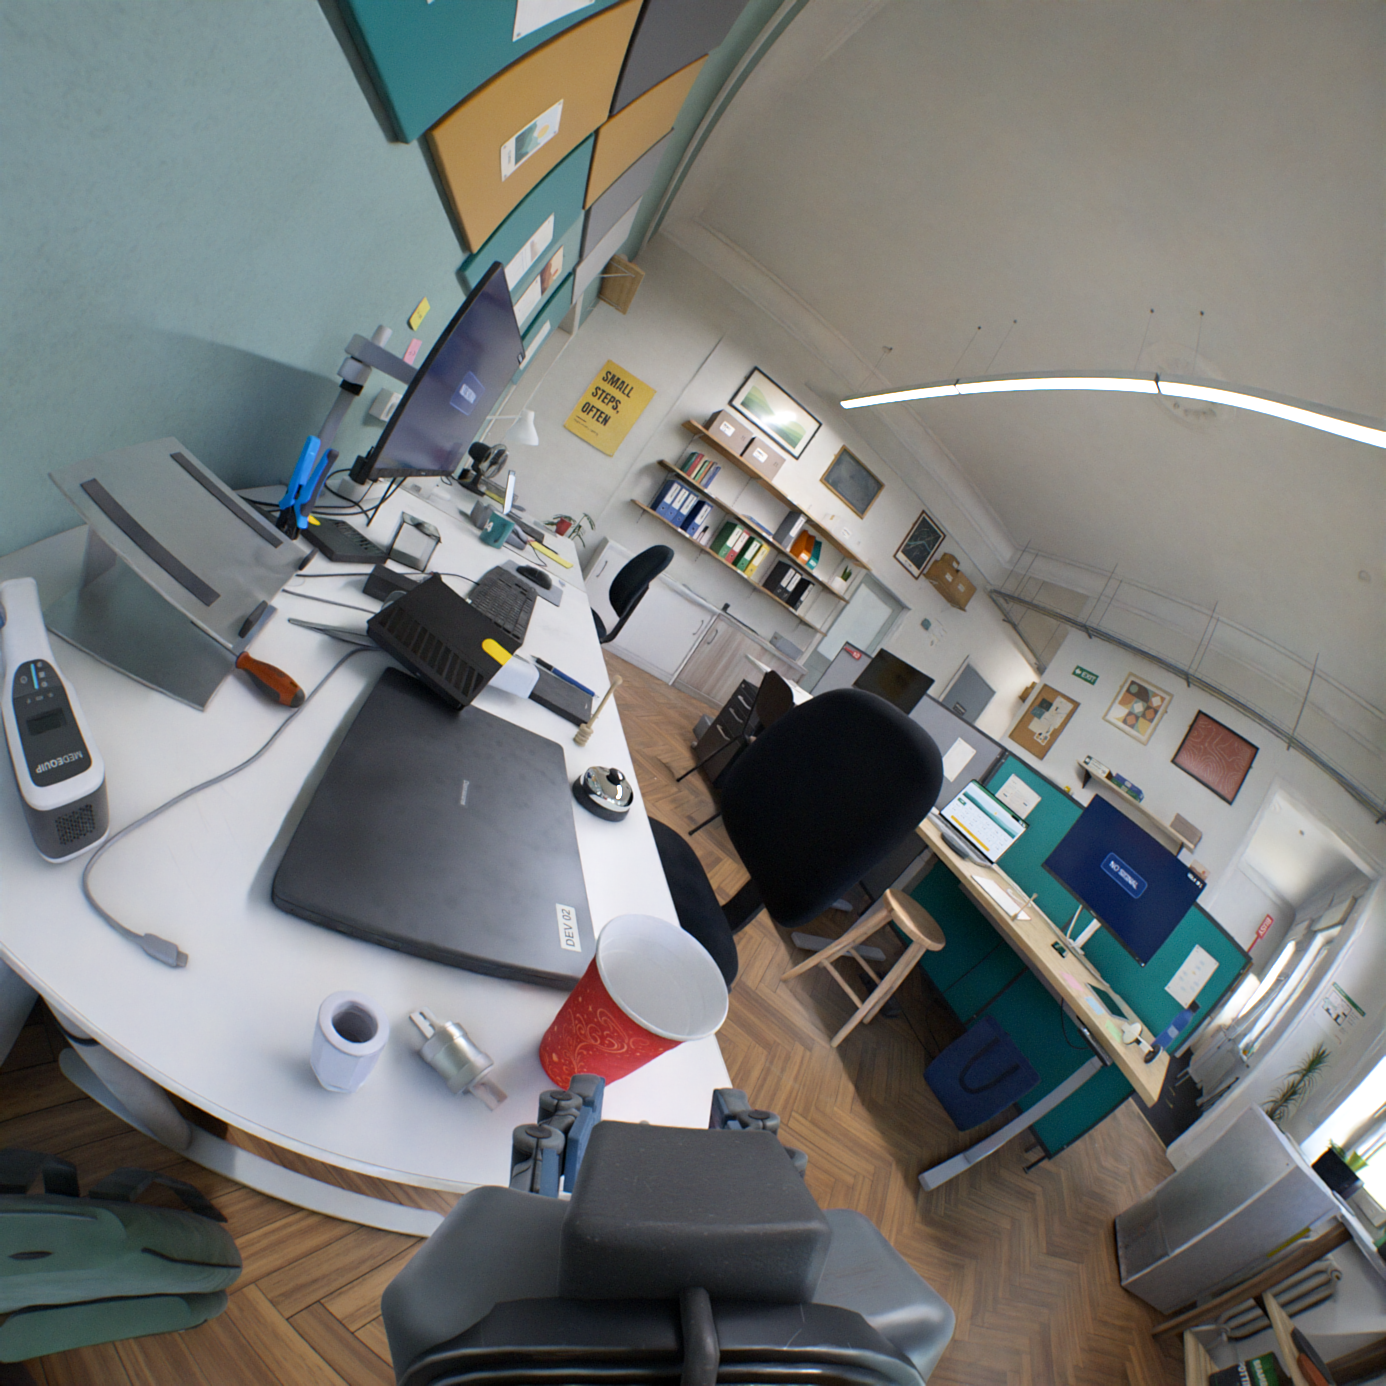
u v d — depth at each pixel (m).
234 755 0.270
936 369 3.257
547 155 0.744
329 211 0.377
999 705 6.279
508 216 0.891
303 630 0.453
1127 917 1.145
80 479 0.152
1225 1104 0.895
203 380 0.392
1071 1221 0.661
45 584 0.173
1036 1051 1.331
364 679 0.463
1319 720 1.491
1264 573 1.741
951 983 1.837
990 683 6.026
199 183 0.125
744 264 3.331
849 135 1.468
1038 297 1.817
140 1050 0.081
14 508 0.130
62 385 0.130
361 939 0.235
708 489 4.208
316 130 0.203
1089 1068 0.881
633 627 4.172
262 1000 0.161
